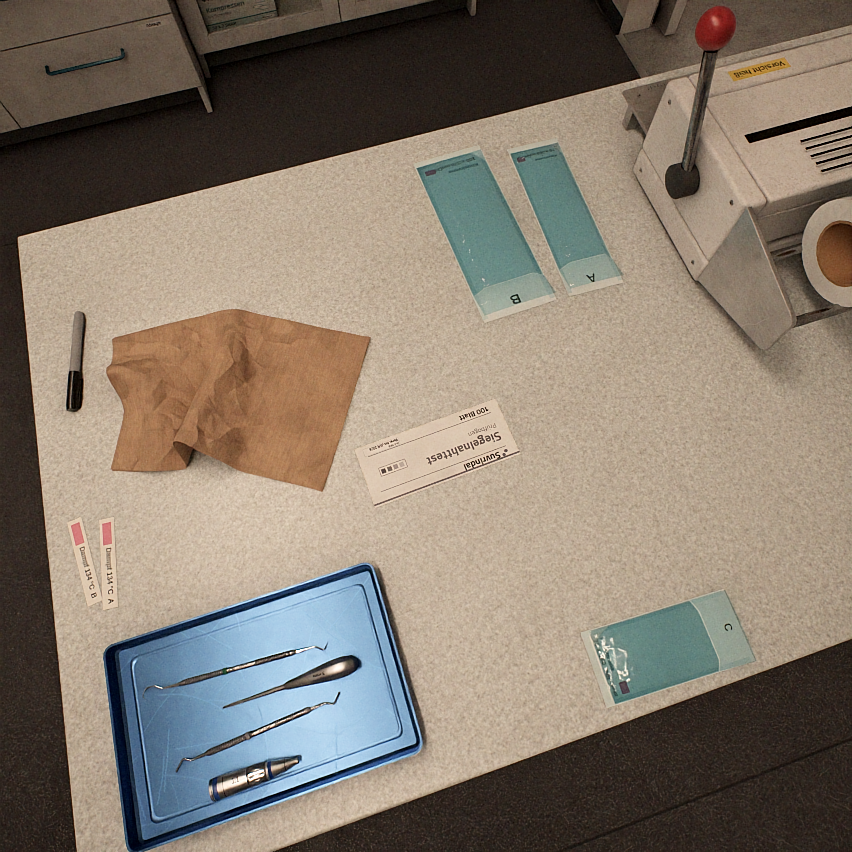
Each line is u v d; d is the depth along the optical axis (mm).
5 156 2056
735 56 951
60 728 1438
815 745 1410
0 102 1871
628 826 1357
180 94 2099
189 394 749
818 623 655
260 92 2147
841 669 1467
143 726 625
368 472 718
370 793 603
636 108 847
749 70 730
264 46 2186
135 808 597
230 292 808
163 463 716
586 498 705
